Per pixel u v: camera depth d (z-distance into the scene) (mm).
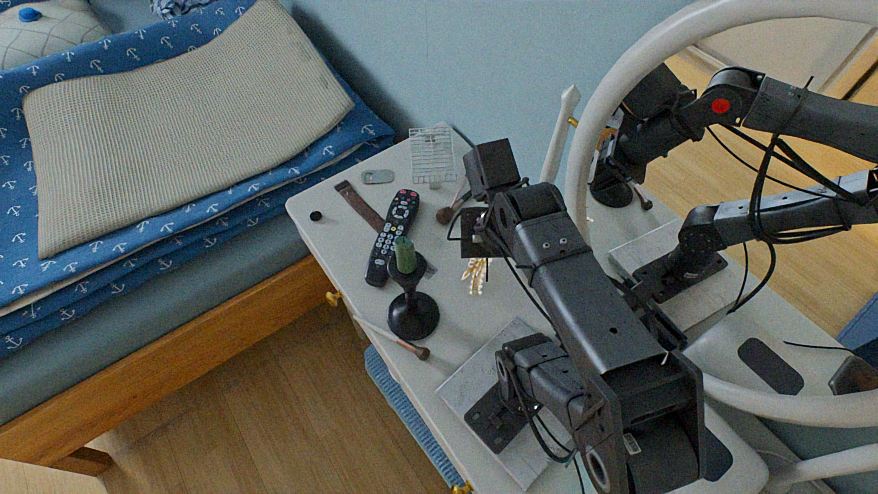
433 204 973
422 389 760
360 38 1323
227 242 1198
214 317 1190
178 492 1350
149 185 1218
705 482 587
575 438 455
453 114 1093
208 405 1486
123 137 1320
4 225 1178
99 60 1428
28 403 1049
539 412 723
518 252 475
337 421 1457
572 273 426
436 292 858
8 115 1348
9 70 1360
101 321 1079
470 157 581
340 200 980
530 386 561
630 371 369
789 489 664
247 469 1382
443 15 923
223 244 1195
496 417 701
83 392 1091
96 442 1426
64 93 1364
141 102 1410
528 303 845
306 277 1312
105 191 1185
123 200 1174
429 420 737
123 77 1443
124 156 1276
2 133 1337
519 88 839
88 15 1642
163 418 1465
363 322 816
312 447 1415
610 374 368
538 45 744
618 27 606
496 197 510
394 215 919
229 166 1249
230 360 1568
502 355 633
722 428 624
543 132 845
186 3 1724
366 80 1449
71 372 1060
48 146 1295
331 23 1453
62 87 1374
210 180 1214
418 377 771
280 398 1497
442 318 829
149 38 1484
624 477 351
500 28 800
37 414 1052
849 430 621
